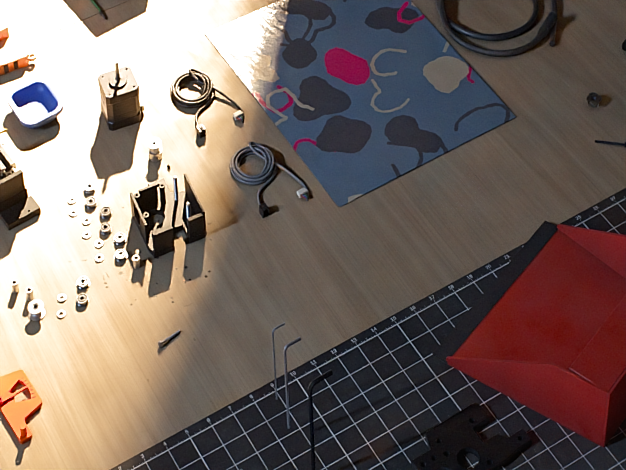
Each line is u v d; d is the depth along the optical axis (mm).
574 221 1828
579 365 1601
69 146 1937
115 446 1635
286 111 1969
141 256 1812
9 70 2031
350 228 1834
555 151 1910
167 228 1800
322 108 1971
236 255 1810
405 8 2097
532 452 1613
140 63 2038
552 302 1742
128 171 1906
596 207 1842
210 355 1712
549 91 1983
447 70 2012
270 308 1755
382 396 1665
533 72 2007
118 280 1788
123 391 1683
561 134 1930
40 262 1810
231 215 1852
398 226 1834
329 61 2029
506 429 1633
